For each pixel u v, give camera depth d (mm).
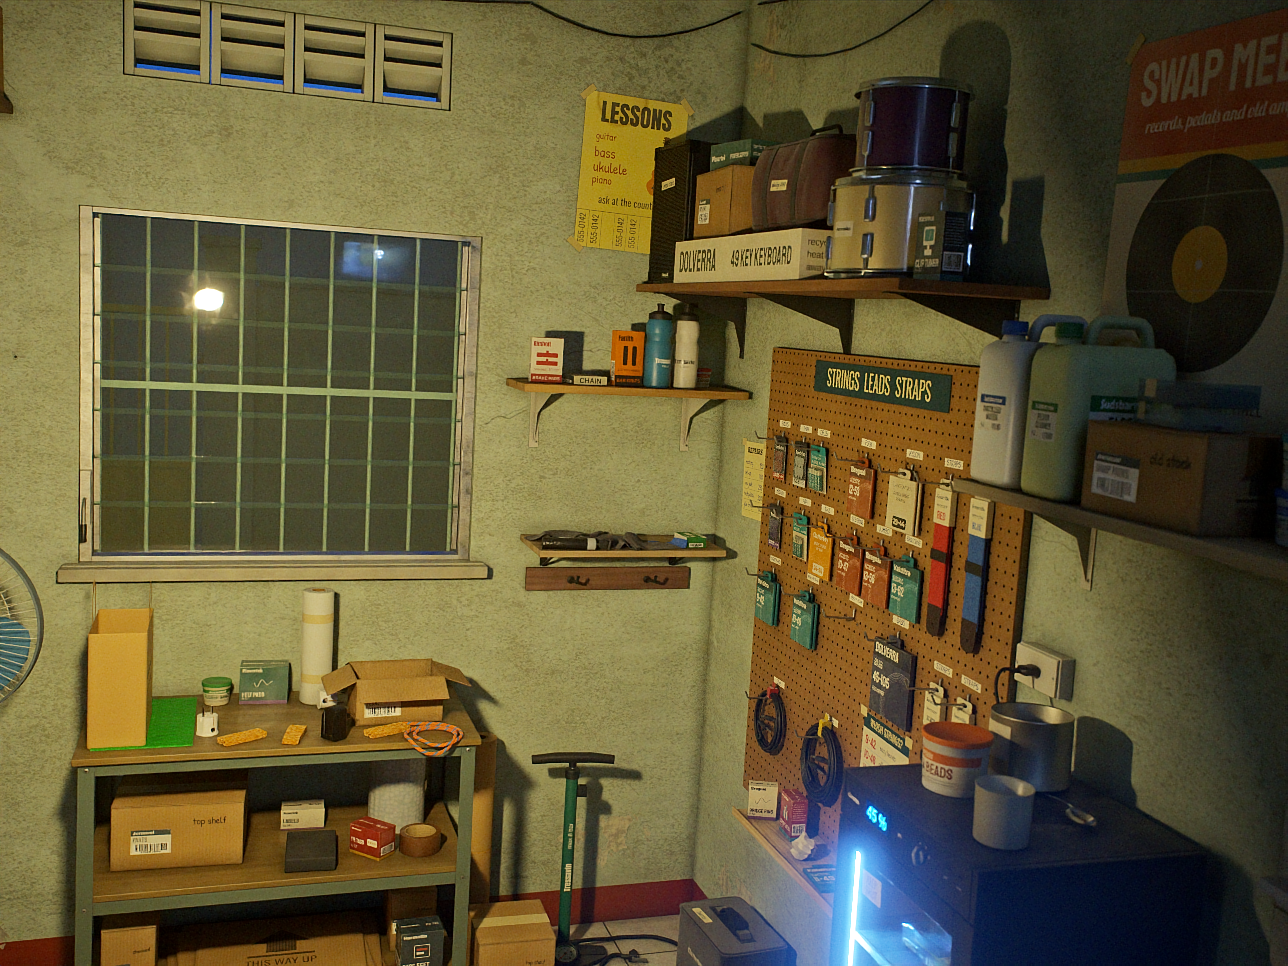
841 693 2953
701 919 3280
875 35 2901
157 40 3180
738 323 3605
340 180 3344
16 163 3113
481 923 3359
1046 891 1750
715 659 3778
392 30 3343
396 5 3329
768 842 2975
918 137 2337
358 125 3339
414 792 3394
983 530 2376
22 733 3290
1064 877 1757
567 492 3644
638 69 3544
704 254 3091
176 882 3042
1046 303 2273
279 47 3315
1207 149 1908
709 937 3188
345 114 3326
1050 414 1915
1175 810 1949
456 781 3659
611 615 3735
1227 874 1849
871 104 2363
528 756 3715
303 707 3336
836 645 2981
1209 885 1881
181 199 3234
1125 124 2079
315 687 3352
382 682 3206
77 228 3172
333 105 3314
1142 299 2033
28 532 3230
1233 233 1854
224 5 3215
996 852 1783
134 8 3155
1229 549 1568
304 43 3306
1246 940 1814
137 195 3202
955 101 2337
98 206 3199
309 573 3393
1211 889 1878
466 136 3426
